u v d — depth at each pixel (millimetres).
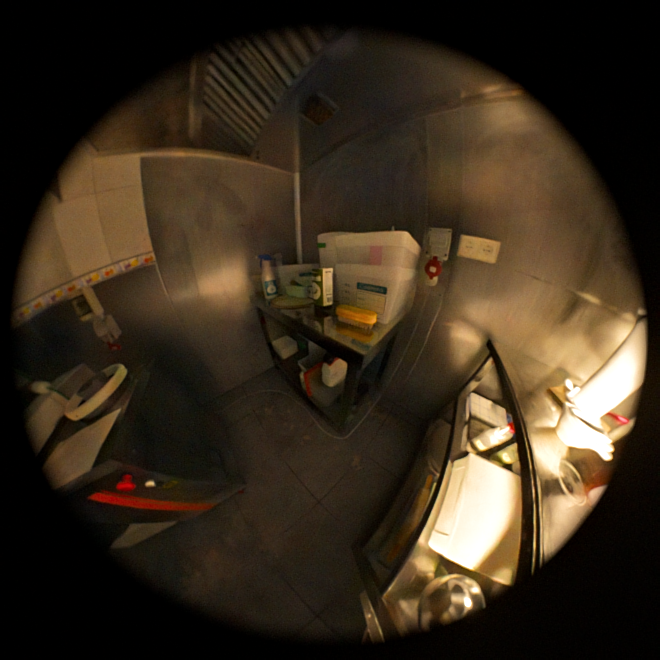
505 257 234
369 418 875
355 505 391
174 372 638
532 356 231
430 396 711
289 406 974
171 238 393
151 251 338
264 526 269
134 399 153
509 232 185
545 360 183
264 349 1224
